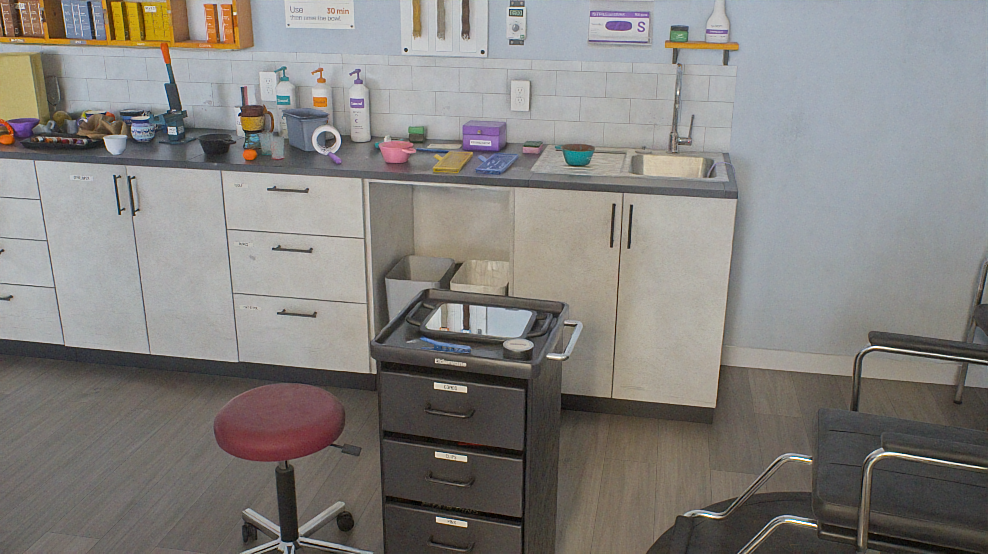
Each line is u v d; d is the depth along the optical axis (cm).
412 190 385.6
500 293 338.5
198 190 339.4
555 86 361.8
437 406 199.2
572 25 353.5
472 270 369.2
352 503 287.0
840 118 346.1
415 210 389.5
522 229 320.1
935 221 351.9
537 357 199.1
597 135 365.1
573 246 318.6
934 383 372.3
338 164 331.8
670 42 337.7
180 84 392.2
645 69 353.0
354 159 340.2
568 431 331.8
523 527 211.0
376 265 343.6
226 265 347.8
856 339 373.4
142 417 338.8
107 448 317.4
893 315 367.2
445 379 196.6
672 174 352.8
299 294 345.9
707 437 328.6
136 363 378.7
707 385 326.3
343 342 349.2
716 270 311.6
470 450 201.7
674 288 316.6
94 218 352.0
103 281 360.9
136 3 372.2
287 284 345.4
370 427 333.3
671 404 338.4
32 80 380.3
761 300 375.6
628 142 363.7
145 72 393.5
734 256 371.7
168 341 364.4
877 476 206.2
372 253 337.8
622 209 312.7
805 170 354.9
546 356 197.5
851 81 340.9
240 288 349.9
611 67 355.2
